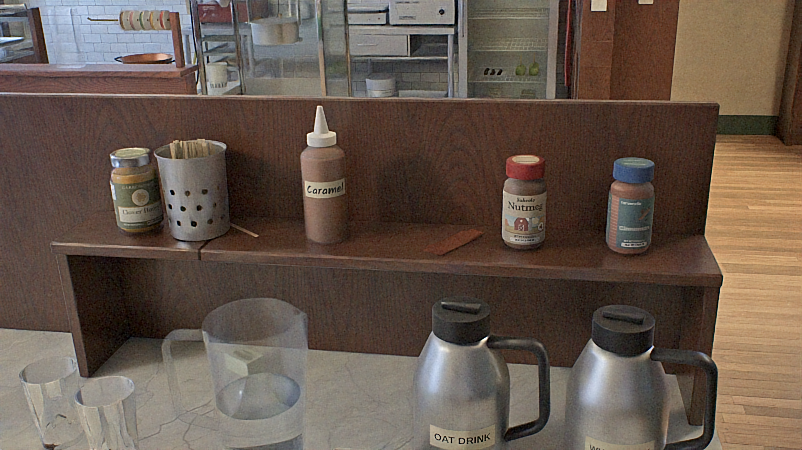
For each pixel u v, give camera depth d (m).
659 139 1.170
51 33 6.816
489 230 1.245
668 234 1.211
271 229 1.273
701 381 1.143
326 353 1.397
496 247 1.181
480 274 1.134
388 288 1.337
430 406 1.008
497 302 1.311
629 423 0.957
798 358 3.064
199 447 1.156
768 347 3.146
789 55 5.791
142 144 1.322
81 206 1.385
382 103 1.225
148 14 3.138
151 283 1.417
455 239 1.206
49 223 1.409
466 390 0.987
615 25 3.995
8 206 1.412
